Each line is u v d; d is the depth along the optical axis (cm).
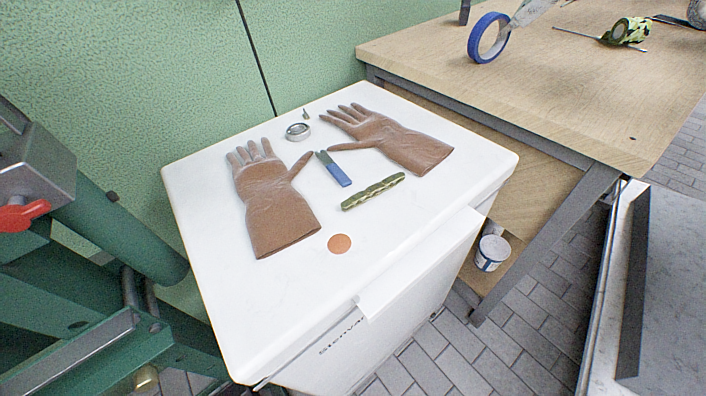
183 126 57.3
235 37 53.8
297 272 34.0
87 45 41.3
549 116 42.7
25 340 40.1
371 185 41.3
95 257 43.1
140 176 57.5
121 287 42.9
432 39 71.2
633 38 56.3
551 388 88.0
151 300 44.4
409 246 36.0
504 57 59.7
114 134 50.3
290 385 40.4
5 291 26.6
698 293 81.1
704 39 59.7
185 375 99.6
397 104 60.6
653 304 80.3
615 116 41.4
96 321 35.5
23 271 27.9
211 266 35.6
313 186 44.5
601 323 86.9
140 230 37.1
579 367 91.2
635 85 47.4
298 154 50.8
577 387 78.7
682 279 84.5
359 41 72.5
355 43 72.1
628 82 48.3
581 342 96.3
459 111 57.7
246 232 39.0
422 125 54.1
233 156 49.9
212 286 33.6
